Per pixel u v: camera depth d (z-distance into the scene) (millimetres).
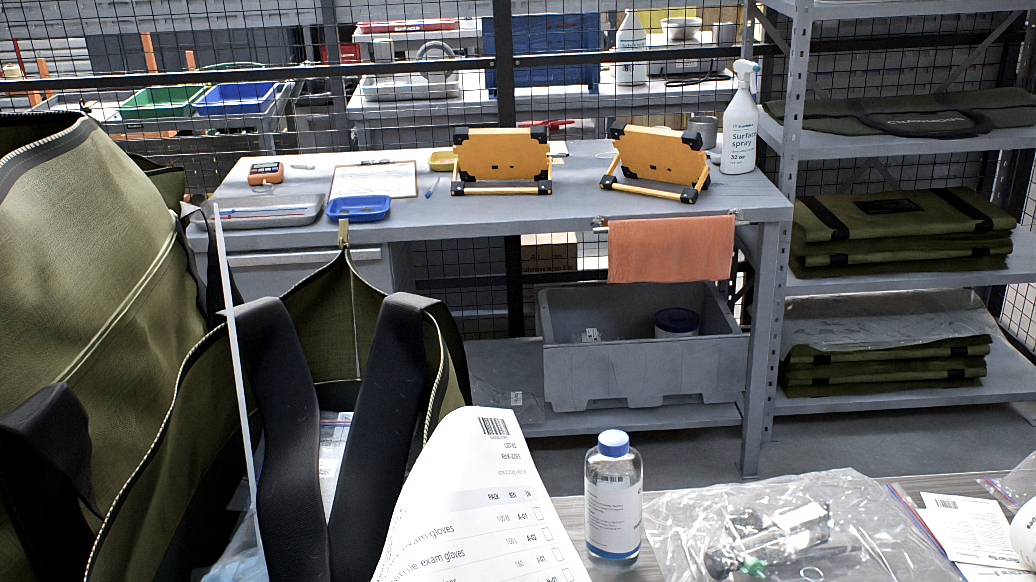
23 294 682
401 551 481
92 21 2616
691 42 2951
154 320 857
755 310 2297
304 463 668
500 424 608
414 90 2801
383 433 704
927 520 1205
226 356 747
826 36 2729
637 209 2158
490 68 2636
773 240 2204
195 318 968
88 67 6234
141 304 831
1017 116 2437
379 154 2654
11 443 632
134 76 2600
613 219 2135
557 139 4516
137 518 583
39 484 656
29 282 693
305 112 4383
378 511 661
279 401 733
